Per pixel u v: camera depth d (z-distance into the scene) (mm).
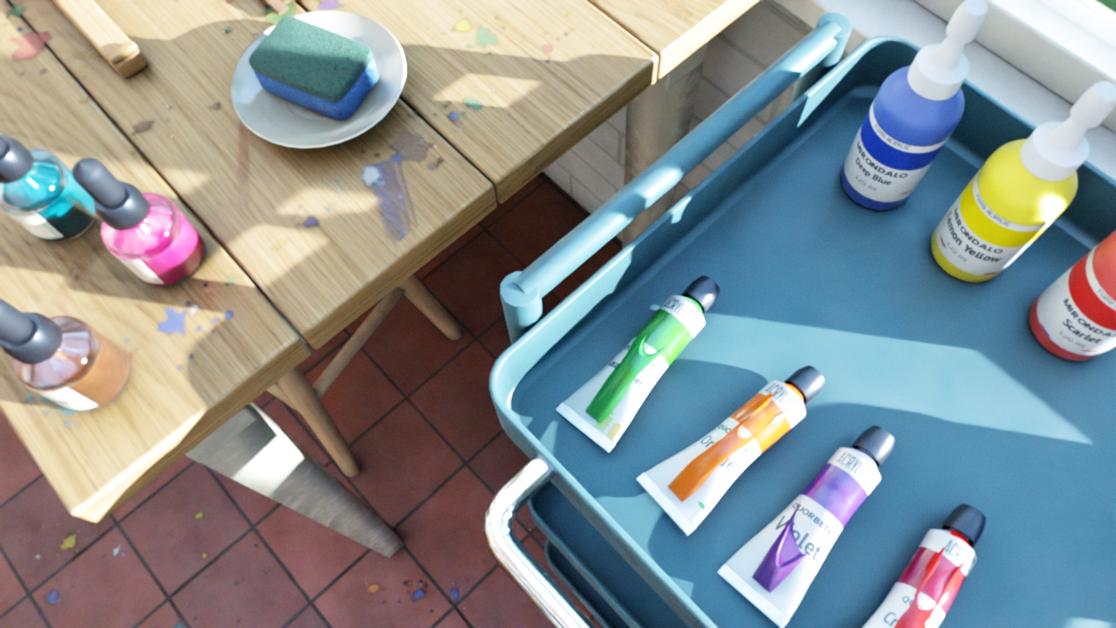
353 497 958
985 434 475
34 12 626
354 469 1261
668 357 477
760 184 550
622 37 607
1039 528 452
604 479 467
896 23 675
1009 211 445
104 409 488
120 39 592
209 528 1243
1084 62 606
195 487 1270
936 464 468
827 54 514
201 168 562
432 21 616
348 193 552
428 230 539
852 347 499
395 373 1347
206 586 1207
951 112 457
